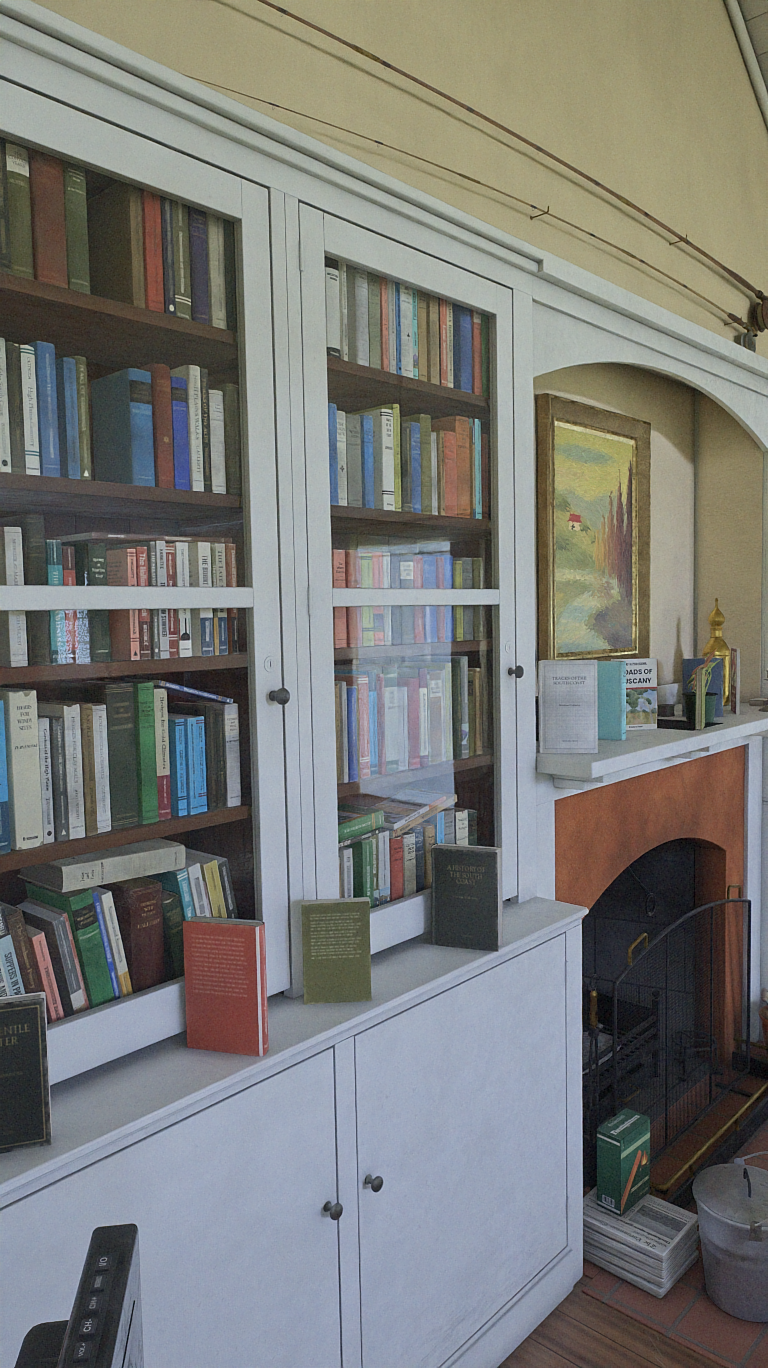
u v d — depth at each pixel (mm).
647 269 3139
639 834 2689
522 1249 2024
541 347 2184
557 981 2089
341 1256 1606
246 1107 1439
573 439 2773
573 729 2250
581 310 2283
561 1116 2123
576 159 2794
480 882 1871
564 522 2754
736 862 3217
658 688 3231
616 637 3005
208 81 1821
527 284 2113
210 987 1460
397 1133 1704
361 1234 1643
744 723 2755
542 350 2187
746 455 3279
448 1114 1814
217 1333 1413
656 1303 2121
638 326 2494
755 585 3289
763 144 3814
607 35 2897
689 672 2939
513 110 2554
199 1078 1383
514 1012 1968
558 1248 2135
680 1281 2189
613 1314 2097
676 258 3290
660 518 3230
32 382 1324
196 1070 1408
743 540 3306
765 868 3340
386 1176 1686
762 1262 2032
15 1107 1199
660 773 2772
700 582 3421
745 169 3693
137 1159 1298
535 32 2616
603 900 3381
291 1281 1523
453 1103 1824
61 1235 1217
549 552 2652
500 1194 1955
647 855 3300
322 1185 1567
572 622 2807
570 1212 2167
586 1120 2796
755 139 3753
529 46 2598
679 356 2676
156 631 1480
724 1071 3171
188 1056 1453
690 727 2686
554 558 2703
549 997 2067
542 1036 2052
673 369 2678
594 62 2848
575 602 2815
